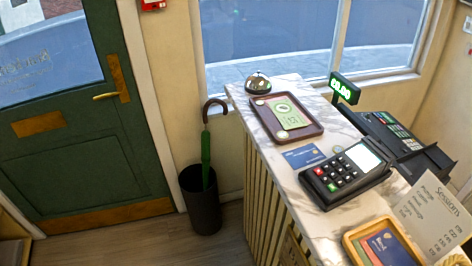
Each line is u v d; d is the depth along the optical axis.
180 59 0.982
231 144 1.370
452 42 1.313
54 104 0.920
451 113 1.464
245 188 1.099
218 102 1.119
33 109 0.896
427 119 1.703
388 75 1.477
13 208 1.167
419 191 0.352
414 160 0.692
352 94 0.672
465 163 1.392
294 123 0.596
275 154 0.533
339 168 0.433
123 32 0.842
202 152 1.237
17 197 1.148
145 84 0.989
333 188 0.407
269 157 0.527
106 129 1.093
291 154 0.529
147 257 1.374
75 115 0.985
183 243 1.452
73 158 1.123
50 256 1.321
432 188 0.330
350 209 0.414
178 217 1.600
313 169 0.450
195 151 1.325
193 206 1.269
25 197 1.181
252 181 0.942
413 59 1.478
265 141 0.567
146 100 1.037
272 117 0.623
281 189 0.470
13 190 1.109
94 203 1.374
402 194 0.427
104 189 1.316
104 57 0.878
